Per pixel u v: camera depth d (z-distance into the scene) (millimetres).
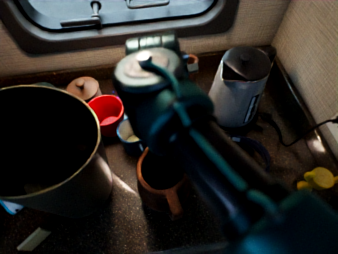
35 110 469
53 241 549
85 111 415
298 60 684
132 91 219
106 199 585
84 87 675
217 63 833
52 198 357
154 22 705
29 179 525
